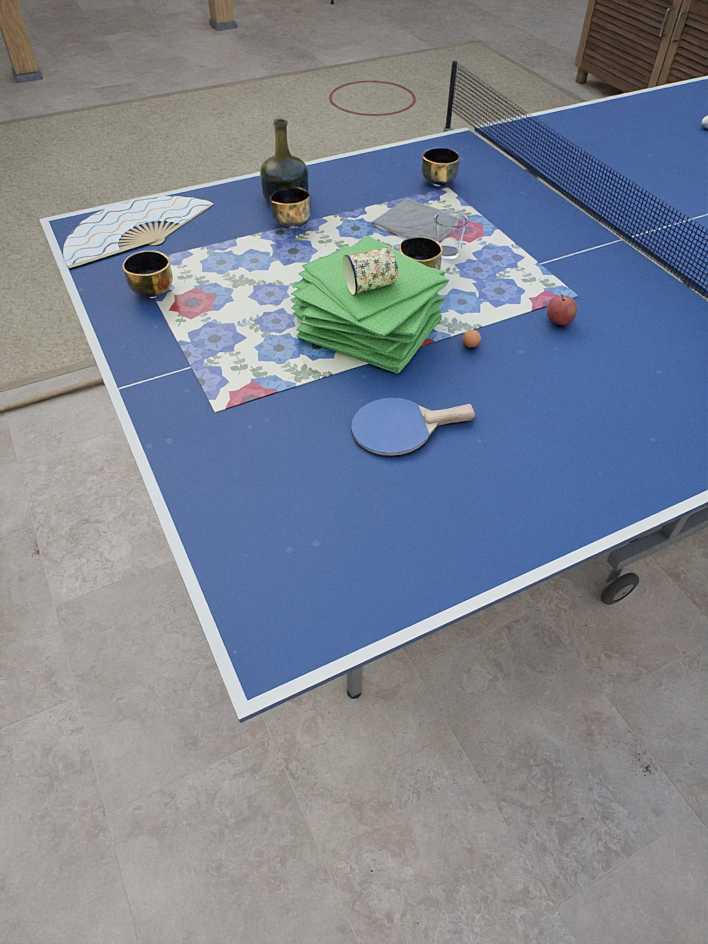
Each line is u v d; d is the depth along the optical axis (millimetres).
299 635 1080
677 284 1719
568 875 1544
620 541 1205
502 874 1544
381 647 1068
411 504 1253
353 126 4074
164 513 1233
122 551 2096
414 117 4167
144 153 3814
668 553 2115
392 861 1558
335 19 5324
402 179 2057
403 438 1341
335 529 1215
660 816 1627
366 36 5084
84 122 4064
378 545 1194
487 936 1468
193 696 1803
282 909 1495
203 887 1520
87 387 2570
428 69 4675
